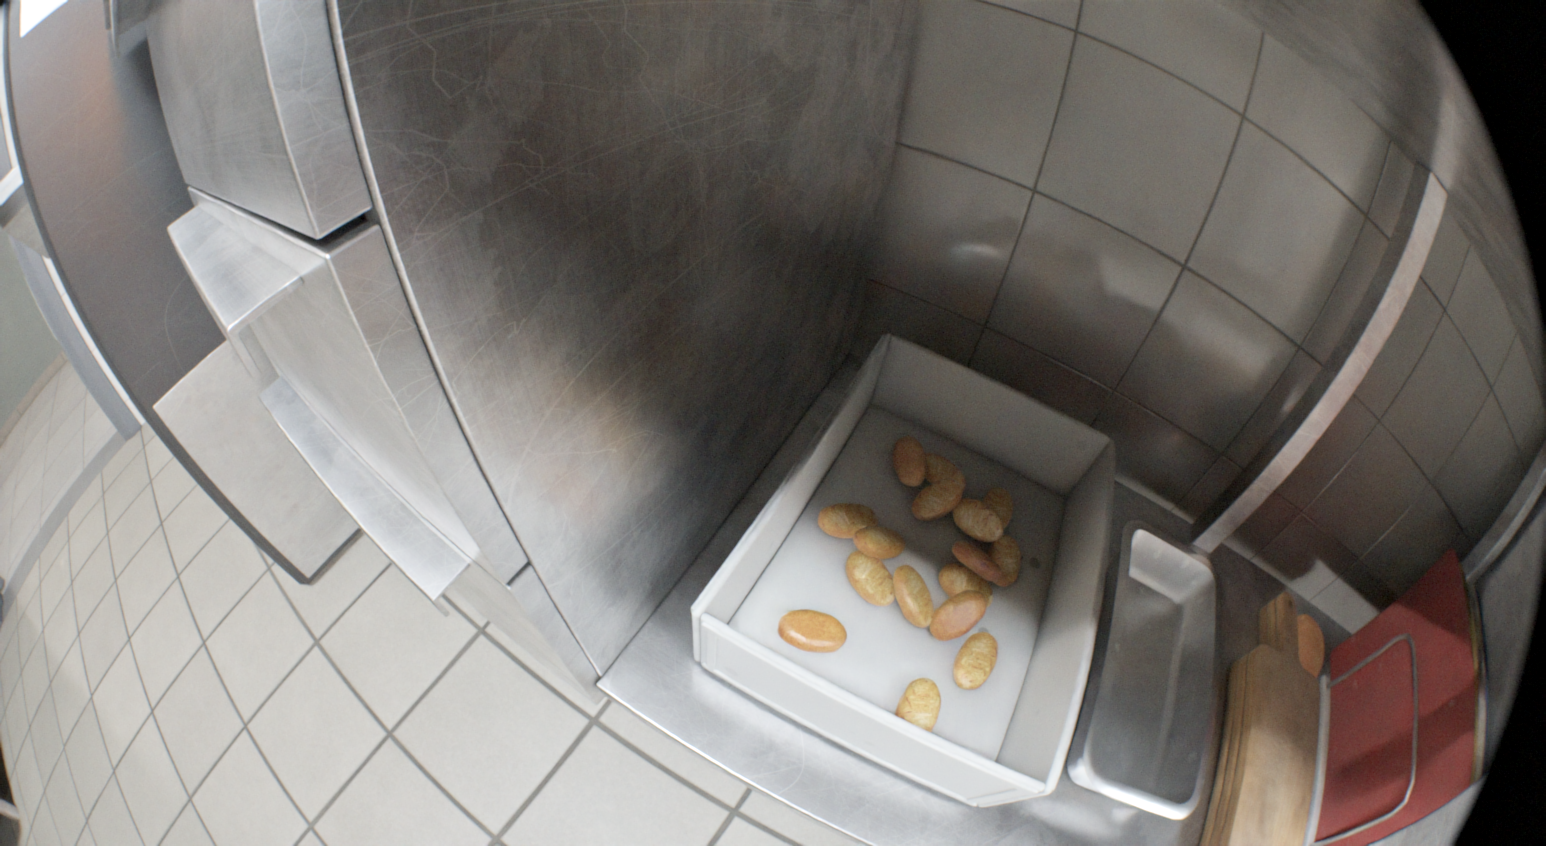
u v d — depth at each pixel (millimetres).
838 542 523
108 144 184
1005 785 288
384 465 261
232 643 587
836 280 532
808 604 479
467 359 176
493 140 139
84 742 347
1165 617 456
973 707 406
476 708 588
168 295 335
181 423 401
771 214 333
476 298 167
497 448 211
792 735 410
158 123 229
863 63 341
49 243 164
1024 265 543
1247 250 338
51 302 489
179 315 357
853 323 689
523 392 211
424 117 114
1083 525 466
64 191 156
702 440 406
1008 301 587
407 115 109
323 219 106
